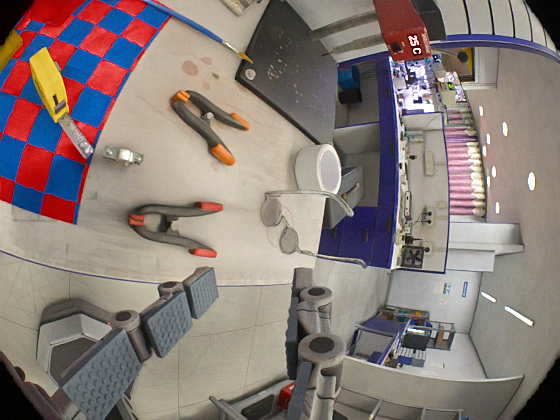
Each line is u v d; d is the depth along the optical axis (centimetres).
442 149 176.5
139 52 16.9
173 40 19.8
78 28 10.1
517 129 163.6
